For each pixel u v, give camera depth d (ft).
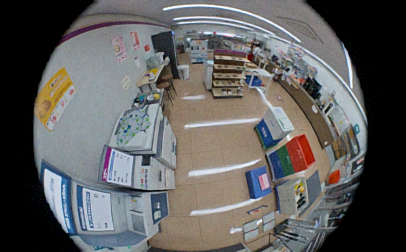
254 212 3.794
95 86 1.973
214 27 14.980
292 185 2.919
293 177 4.498
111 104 3.129
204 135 6.720
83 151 1.511
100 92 2.327
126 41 2.974
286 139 6.261
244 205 4.149
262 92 9.716
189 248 2.701
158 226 3.417
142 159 2.759
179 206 4.302
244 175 5.146
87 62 1.138
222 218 3.847
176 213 4.057
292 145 3.329
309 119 7.217
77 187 0.633
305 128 6.800
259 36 14.415
